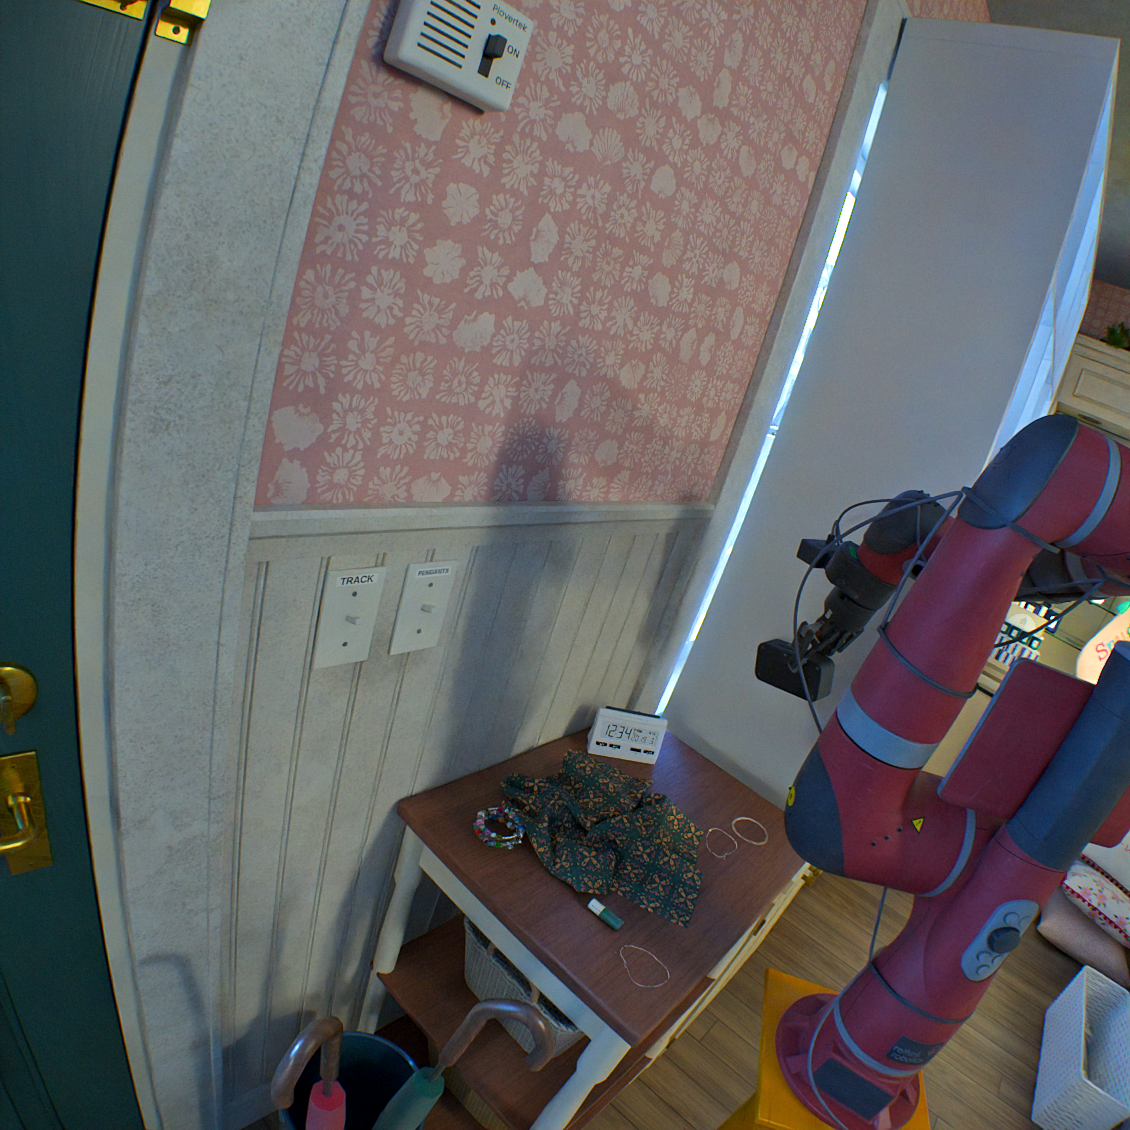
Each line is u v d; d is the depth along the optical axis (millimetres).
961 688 517
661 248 768
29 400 384
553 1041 600
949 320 936
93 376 408
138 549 471
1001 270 868
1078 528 440
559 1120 736
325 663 679
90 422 420
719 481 1125
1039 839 505
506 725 1000
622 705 1272
